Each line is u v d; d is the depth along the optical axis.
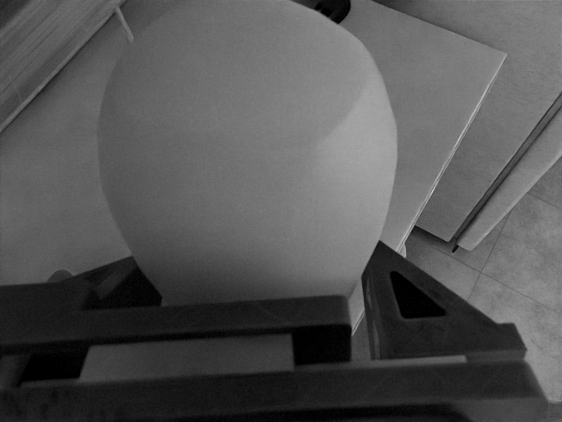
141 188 0.095
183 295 0.113
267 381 0.082
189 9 0.097
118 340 0.093
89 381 0.088
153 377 0.087
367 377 0.081
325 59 0.093
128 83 0.094
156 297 0.151
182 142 0.089
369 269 0.136
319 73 0.091
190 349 0.092
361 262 0.120
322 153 0.089
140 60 0.095
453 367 0.081
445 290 0.127
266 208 0.091
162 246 0.101
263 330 0.092
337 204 0.096
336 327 0.091
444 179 1.082
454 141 0.550
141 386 0.083
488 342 0.113
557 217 1.416
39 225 0.548
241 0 0.099
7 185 0.573
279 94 0.087
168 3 0.671
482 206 1.108
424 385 0.079
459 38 0.608
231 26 0.091
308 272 0.105
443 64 0.594
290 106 0.087
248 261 0.098
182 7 0.102
